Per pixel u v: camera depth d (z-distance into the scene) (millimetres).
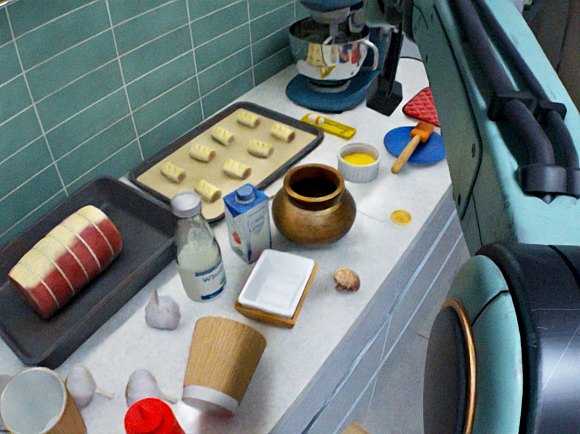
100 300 770
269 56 1288
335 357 777
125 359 689
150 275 786
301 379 662
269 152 1034
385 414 1516
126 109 953
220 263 736
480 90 139
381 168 1011
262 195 770
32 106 762
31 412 570
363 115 1170
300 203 784
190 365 604
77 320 739
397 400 1552
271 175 975
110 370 674
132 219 915
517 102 120
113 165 984
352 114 1175
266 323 735
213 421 617
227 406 576
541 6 2302
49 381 566
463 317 92
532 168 106
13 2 640
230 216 780
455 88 160
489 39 160
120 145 979
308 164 835
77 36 780
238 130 1126
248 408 631
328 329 724
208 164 1031
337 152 979
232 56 1162
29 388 562
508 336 77
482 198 129
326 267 815
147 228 895
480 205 131
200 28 1031
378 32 1226
